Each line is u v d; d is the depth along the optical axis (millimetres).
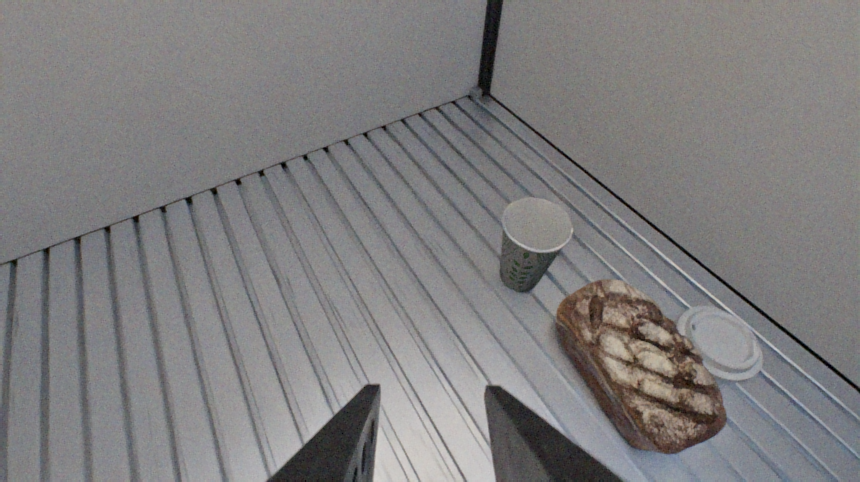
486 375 436
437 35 650
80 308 494
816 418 407
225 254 539
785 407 413
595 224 575
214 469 377
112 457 383
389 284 509
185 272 520
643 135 527
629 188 584
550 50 606
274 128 608
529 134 706
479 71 753
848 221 375
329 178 634
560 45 585
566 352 452
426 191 616
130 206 569
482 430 400
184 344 457
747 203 448
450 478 373
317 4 517
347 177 642
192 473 375
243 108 560
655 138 514
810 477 373
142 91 478
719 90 425
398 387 427
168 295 498
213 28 473
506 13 654
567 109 626
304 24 526
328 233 563
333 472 91
